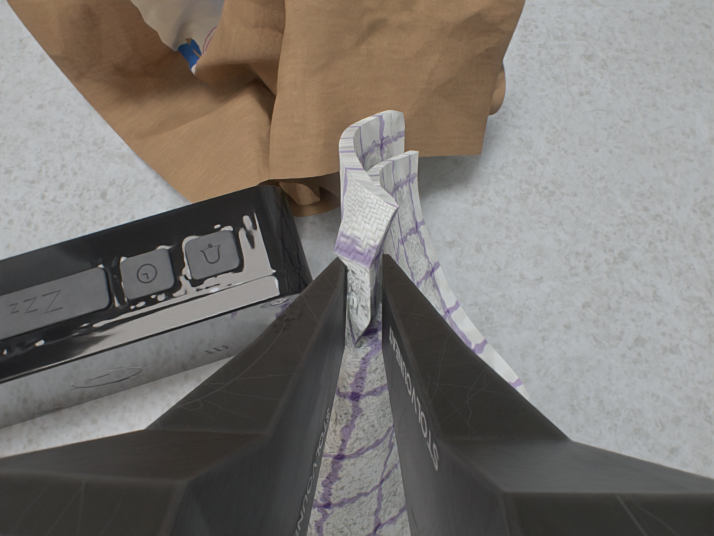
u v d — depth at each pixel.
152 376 0.204
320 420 0.088
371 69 0.178
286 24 0.161
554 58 0.278
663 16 0.290
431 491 0.064
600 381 0.222
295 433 0.071
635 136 0.263
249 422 0.061
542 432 0.058
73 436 0.210
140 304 0.147
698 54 0.282
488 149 0.259
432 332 0.079
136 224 0.155
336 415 0.120
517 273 0.238
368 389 0.119
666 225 0.247
